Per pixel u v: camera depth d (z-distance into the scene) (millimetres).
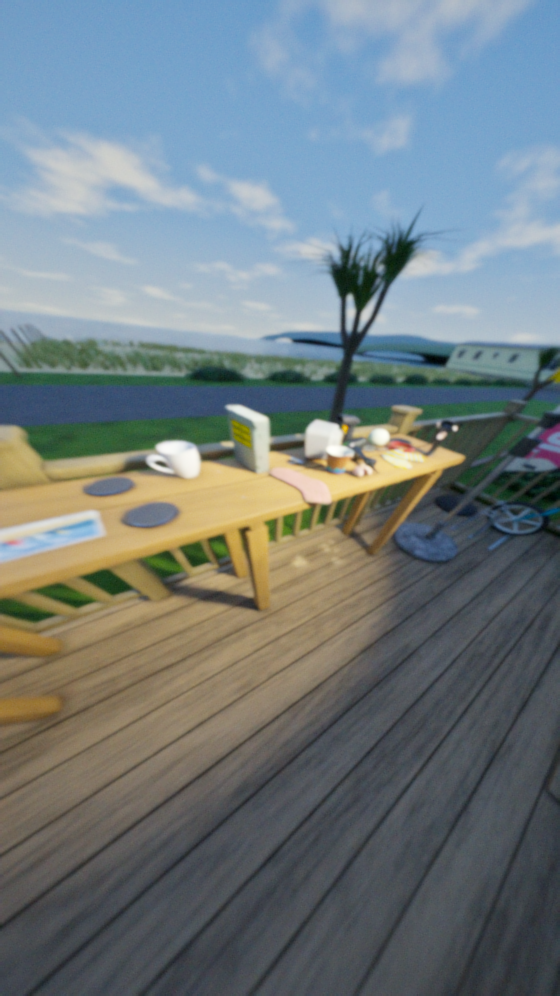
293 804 718
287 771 772
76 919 551
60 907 561
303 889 608
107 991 495
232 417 620
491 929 588
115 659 983
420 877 637
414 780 782
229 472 675
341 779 769
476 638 1206
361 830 691
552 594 1502
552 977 548
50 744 772
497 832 711
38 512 466
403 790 768
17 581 346
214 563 1266
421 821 714
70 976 503
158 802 698
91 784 713
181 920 562
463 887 631
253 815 695
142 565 963
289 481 650
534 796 778
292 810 709
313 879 620
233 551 1099
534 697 1013
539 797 779
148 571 1006
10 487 525
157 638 1064
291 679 983
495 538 1917
